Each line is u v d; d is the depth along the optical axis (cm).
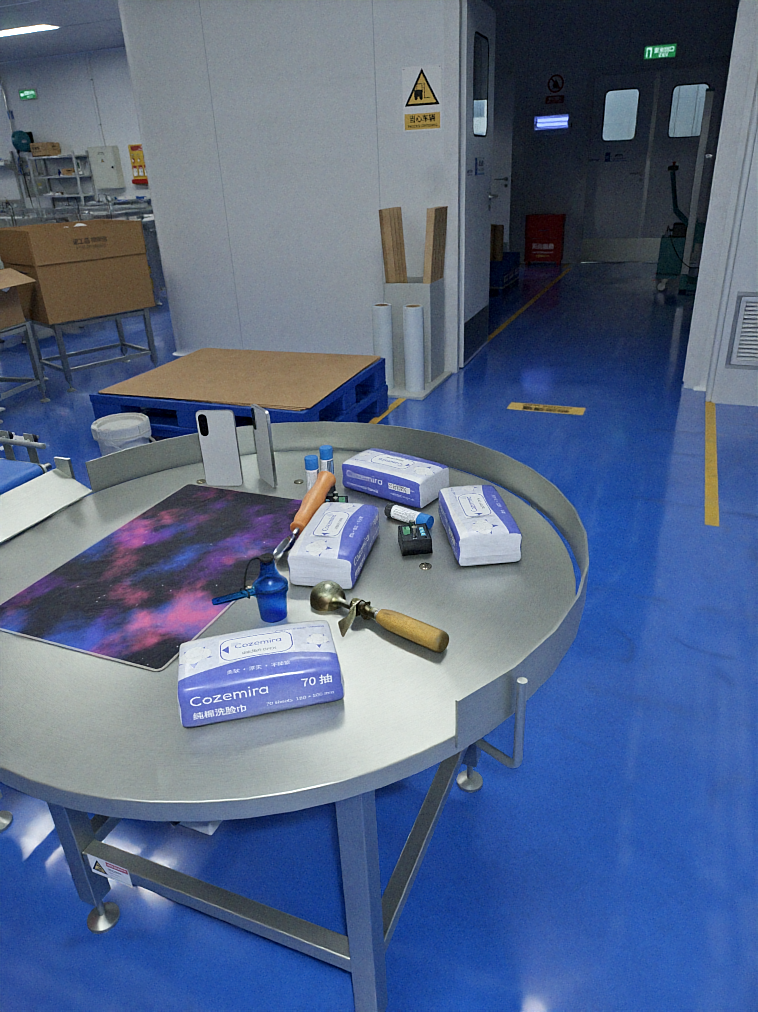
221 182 479.2
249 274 500.3
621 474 312.1
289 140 449.6
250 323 516.8
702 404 393.1
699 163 667.5
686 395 408.7
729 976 121.1
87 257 449.3
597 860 142.1
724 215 377.3
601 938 127.9
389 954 126.9
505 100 847.1
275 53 430.5
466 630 98.0
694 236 693.2
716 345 381.9
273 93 441.0
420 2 389.9
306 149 447.8
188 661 84.4
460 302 463.1
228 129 461.8
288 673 82.4
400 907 113.5
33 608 107.1
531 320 613.9
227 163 471.9
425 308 427.7
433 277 425.0
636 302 667.8
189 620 102.5
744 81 350.6
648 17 791.5
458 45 391.3
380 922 102.8
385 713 83.8
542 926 130.3
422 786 160.7
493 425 376.2
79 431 395.4
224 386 352.7
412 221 441.5
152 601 107.5
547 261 916.4
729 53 777.8
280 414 316.3
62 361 460.9
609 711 179.8
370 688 87.9
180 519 132.5
